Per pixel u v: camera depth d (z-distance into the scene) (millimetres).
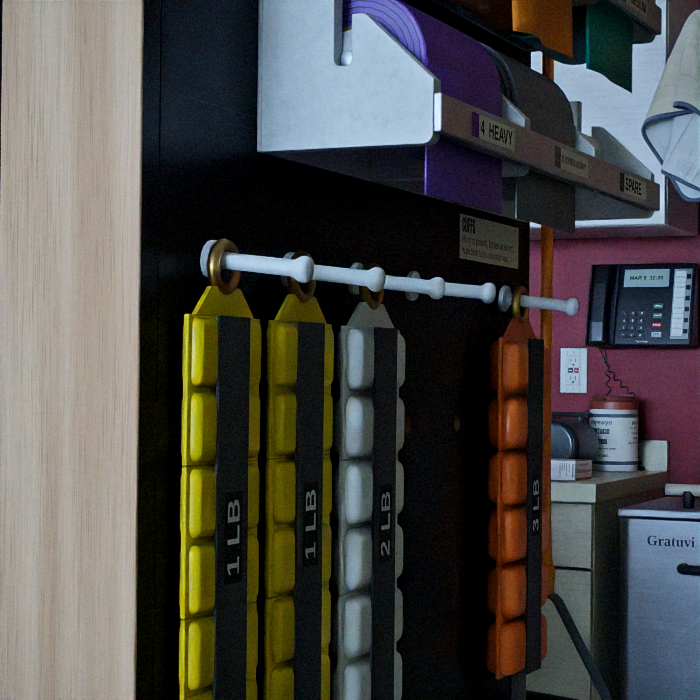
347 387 1076
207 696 915
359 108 968
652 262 4317
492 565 1363
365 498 1081
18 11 913
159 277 898
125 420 881
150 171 889
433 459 1248
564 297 4413
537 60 4107
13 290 912
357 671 1075
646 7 1340
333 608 1078
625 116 4013
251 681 961
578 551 3739
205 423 909
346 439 1074
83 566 890
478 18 1322
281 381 993
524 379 1343
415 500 1217
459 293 1185
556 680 3755
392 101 960
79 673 890
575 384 4388
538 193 1155
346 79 972
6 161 915
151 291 890
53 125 903
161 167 899
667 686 3682
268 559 987
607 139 1390
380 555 1098
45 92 905
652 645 3697
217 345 920
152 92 891
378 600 1097
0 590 912
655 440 4302
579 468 3809
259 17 996
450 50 1014
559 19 1199
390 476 1114
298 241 1046
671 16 4016
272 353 989
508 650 1327
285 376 994
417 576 1221
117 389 883
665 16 3977
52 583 898
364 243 1136
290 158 1030
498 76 1088
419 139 953
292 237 1039
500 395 1328
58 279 900
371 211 1146
